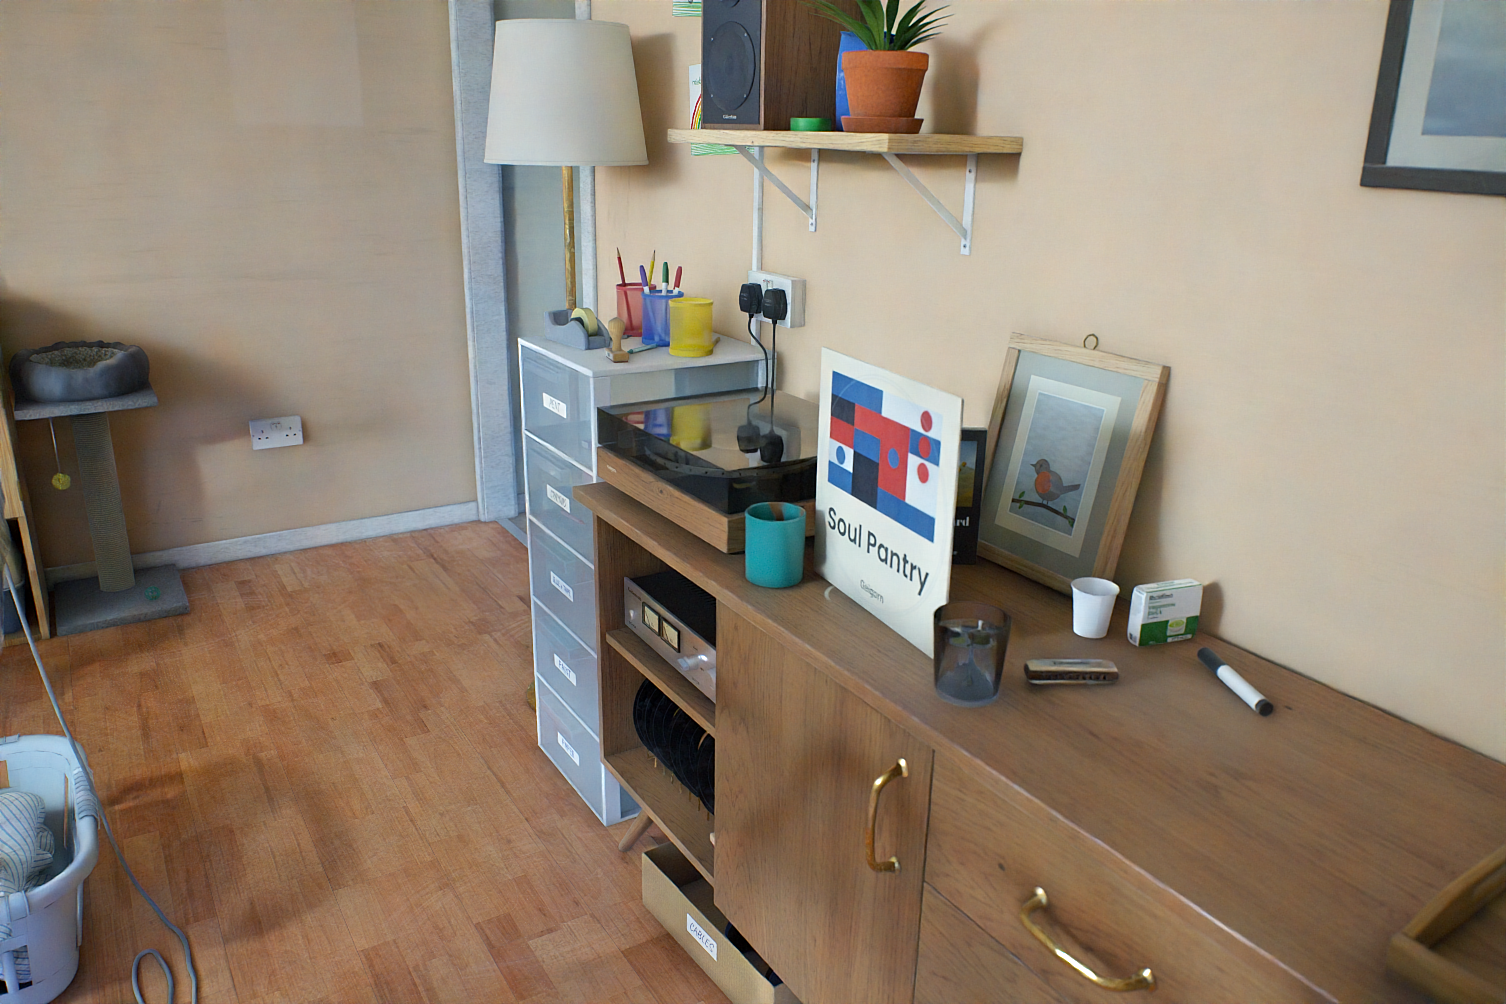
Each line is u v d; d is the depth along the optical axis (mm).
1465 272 1075
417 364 3661
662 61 2356
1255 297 1274
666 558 1625
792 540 1476
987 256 1630
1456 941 838
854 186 1869
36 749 2000
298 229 3354
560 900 2004
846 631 1370
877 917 1313
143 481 3320
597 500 1829
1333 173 1172
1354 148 1149
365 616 3137
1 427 2750
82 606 3093
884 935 1306
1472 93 1033
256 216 3282
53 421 3150
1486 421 1080
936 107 1672
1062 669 1237
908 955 1270
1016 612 1433
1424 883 919
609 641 1978
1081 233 1475
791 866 1472
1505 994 753
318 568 3466
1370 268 1155
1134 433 1404
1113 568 1435
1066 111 1464
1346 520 1221
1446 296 1094
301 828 2190
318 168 3335
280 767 2396
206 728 2542
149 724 2552
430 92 3443
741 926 1628
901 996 1295
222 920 1930
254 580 3366
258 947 1869
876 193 1823
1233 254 1289
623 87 2224
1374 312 1159
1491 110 1021
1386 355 1155
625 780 1987
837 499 1468
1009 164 1565
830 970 1427
